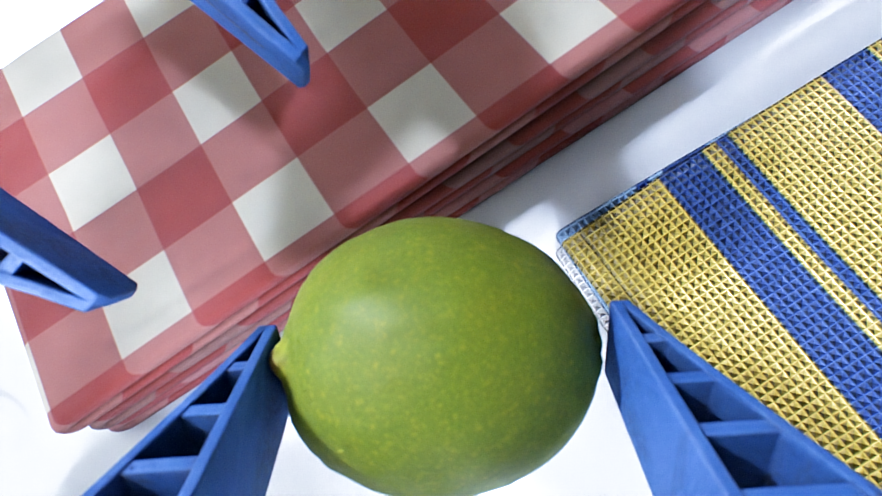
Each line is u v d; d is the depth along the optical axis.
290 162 0.184
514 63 0.178
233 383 0.106
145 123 0.201
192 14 0.210
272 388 0.113
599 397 0.181
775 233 0.163
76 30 0.216
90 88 0.208
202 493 0.080
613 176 0.202
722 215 0.166
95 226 0.191
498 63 0.180
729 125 0.200
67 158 0.201
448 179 0.185
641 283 0.165
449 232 0.110
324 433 0.100
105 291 0.099
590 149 0.207
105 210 0.193
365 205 0.173
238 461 0.094
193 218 0.185
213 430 0.089
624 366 0.110
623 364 0.111
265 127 0.191
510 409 0.096
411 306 0.097
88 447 0.208
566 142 0.204
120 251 0.186
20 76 0.214
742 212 0.166
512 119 0.175
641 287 0.164
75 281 0.095
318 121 0.187
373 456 0.097
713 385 0.092
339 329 0.099
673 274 0.164
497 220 0.205
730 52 0.208
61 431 0.173
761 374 0.152
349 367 0.096
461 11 0.190
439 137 0.176
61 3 0.281
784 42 0.205
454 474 0.098
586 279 0.179
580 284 0.185
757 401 0.086
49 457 0.209
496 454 0.097
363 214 0.173
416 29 0.191
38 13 0.281
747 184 0.168
